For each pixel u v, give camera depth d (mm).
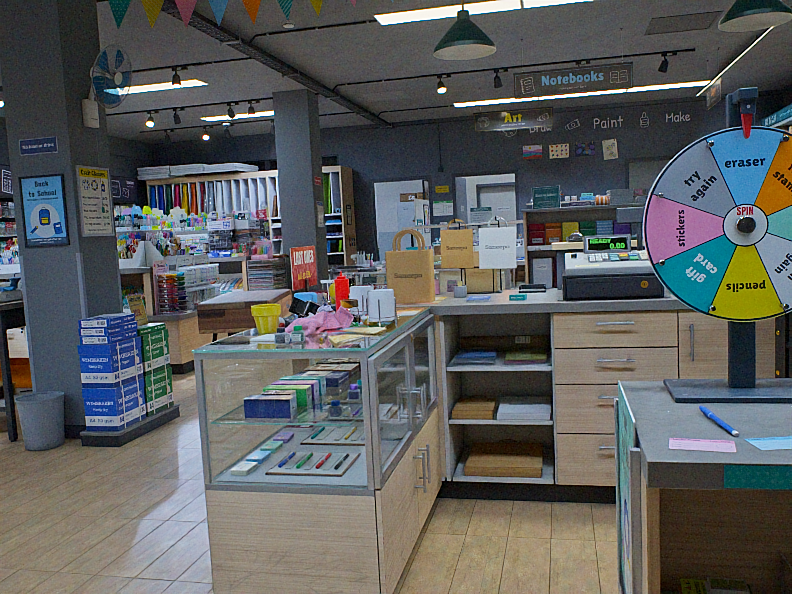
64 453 4296
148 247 6795
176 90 8351
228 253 8601
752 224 1264
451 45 3061
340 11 5695
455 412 3196
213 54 6812
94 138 4646
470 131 11468
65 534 3081
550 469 3243
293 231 8889
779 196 1257
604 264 3049
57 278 4526
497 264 3499
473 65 7869
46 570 2743
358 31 6294
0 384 4807
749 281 1283
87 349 4382
